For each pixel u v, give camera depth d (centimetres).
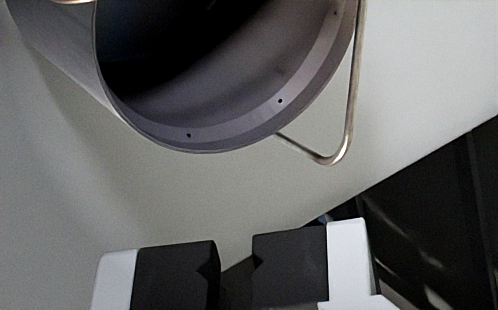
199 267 16.4
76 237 32.7
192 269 16.4
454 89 38.7
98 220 33.0
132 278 16.4
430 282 130.1
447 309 129.4
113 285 16.3
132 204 33.4
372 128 37.3
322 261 16.2
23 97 30.8
